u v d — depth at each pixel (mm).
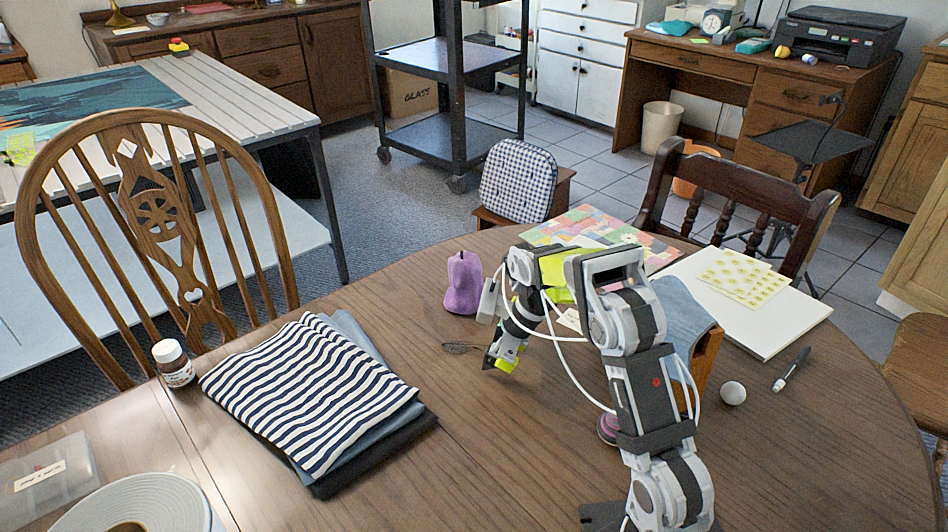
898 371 1334
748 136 2744
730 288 1103
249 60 3044
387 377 894
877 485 761
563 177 2420
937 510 736
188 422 868
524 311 857
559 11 3540
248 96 2122
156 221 1102
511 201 2396
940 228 1879
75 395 1888
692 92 3426
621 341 600
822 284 2327
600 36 3362
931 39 2518
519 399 895
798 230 1308
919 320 1482
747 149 2755
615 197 2974
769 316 1035
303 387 889
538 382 925
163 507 457
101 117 992
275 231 1253
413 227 2753
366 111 3694
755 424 848
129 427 862
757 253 2521
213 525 452
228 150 1140
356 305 1098
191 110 2004
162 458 815
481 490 765
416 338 1017
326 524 728
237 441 838
